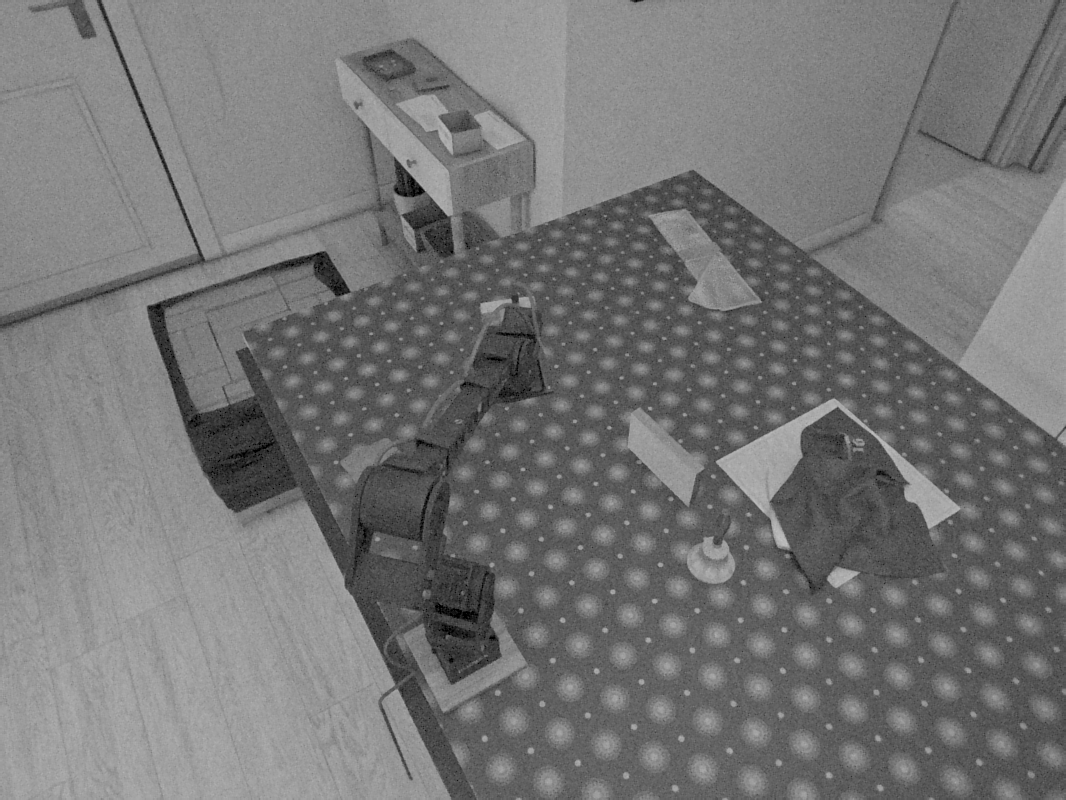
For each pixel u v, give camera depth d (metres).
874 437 1.524
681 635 1.260
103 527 2.441
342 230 3.478
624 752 1.140
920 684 1.203
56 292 3.094
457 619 1.124
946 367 1.660
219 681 2.110
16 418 2.747
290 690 2.093
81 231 2.990
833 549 1.332
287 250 3.383
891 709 1.178
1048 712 1.173
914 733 1.154
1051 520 1.401
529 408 1.590
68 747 1.995
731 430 1.547
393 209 3.272
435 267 1.898
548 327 1.751
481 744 1.149
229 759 1.974
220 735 2.014
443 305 1.804
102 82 2.695
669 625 1.272
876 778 1.113
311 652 2.164
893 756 1.133
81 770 1.958
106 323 3.077
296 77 3.031
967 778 1.111
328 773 1.951
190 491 2.532
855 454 1.483
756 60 2.444
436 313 1.785
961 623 1.270
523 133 2.454
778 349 1.700
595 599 1.304
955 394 1.608
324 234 3.459
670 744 1.147
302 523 2.447
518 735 1.157
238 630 2.209
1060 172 3.760
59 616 2.240
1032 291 1.626
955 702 1.184
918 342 1.712
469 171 2.336
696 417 1.571
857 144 3.028
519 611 1.291
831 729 1.159
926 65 2.925
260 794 1.919
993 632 1.259
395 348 1.710
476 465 1.494
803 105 2.706
